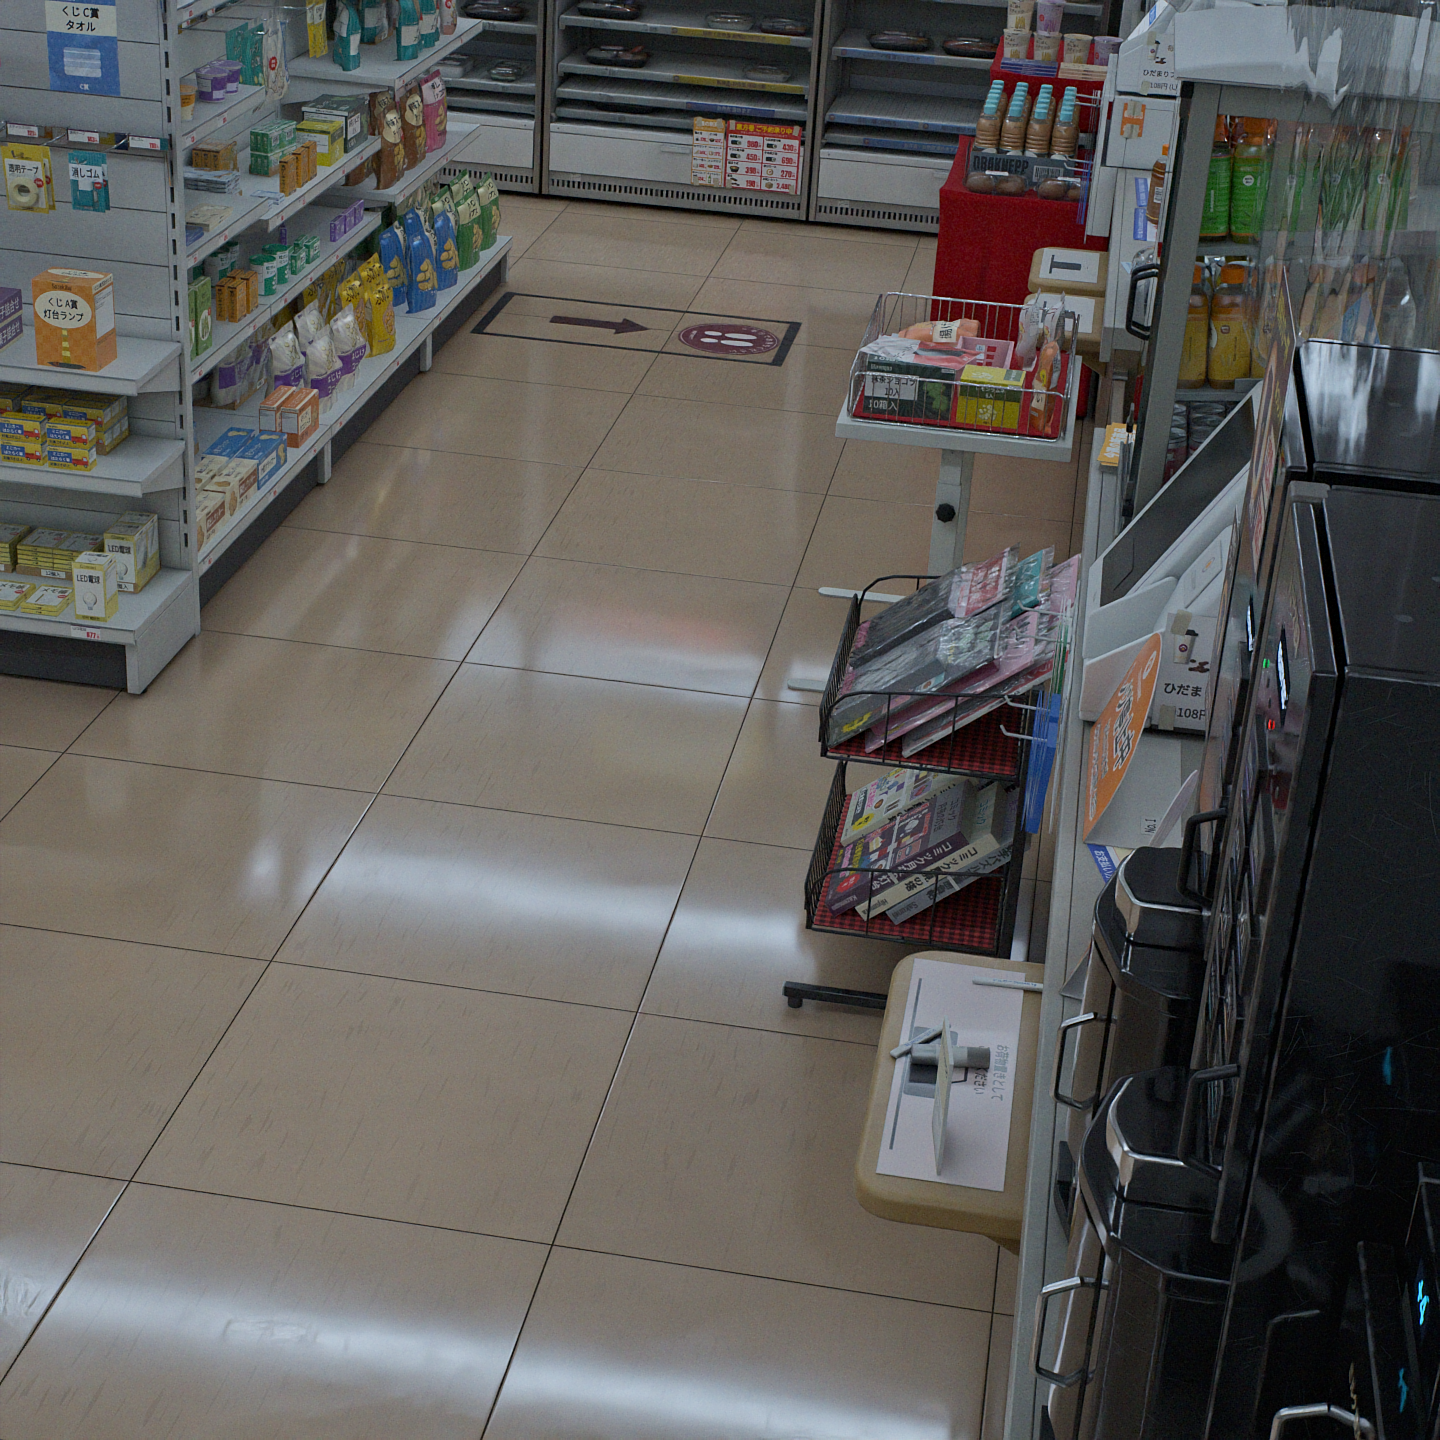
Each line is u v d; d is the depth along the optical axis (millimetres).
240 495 5318
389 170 6551
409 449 6163
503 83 8369
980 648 3735
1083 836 2811
